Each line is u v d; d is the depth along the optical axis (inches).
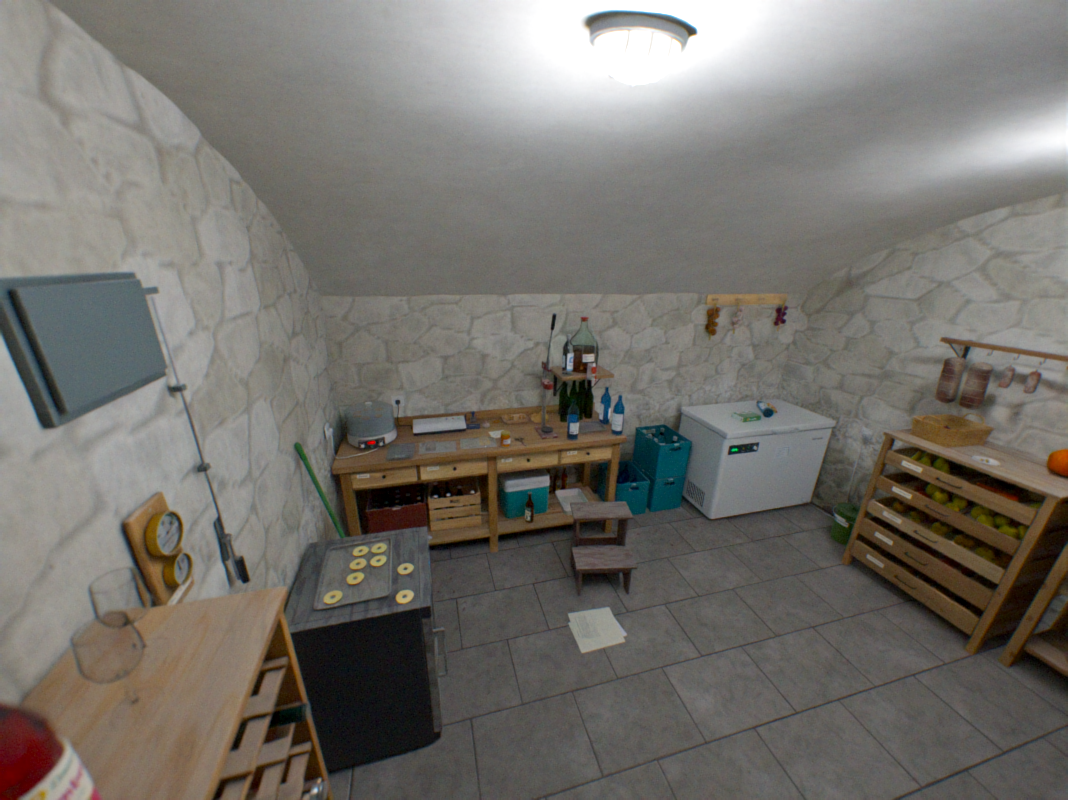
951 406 108.35
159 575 35.23
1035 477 84.06
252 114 47.64
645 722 77.92
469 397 127.77
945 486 94.40
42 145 28.43
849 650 93.11
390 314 113.19
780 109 49.03
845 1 28.94
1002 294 97.36
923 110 49.05
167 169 43.41
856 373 131.58
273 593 31.38
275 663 32.35
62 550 27.61
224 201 55.68
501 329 122.81
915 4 29.10
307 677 60.83
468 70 39.69
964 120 51.77
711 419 135.28
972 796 67.78
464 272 105.65
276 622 29.63
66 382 27.27
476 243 92.57
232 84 41.66
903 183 77.91
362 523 133.05
